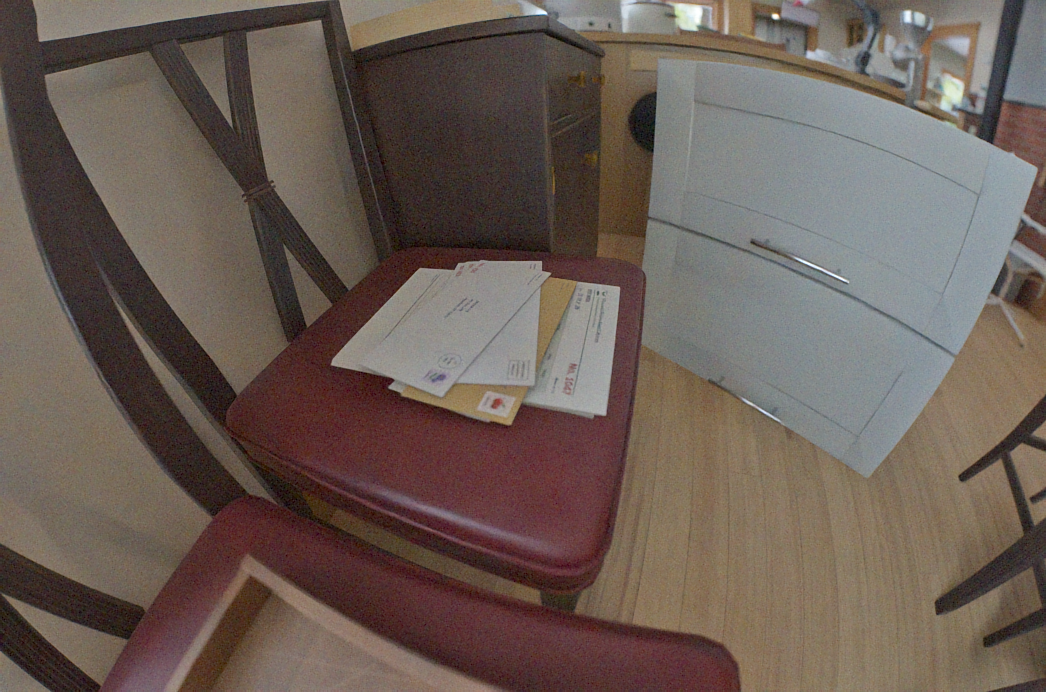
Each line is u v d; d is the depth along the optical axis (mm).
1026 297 1055
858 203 476
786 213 603
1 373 179
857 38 2485
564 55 519
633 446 828
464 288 462
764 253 677
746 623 501
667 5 1188
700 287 853
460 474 282
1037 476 421
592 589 600
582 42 578
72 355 266
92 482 293
